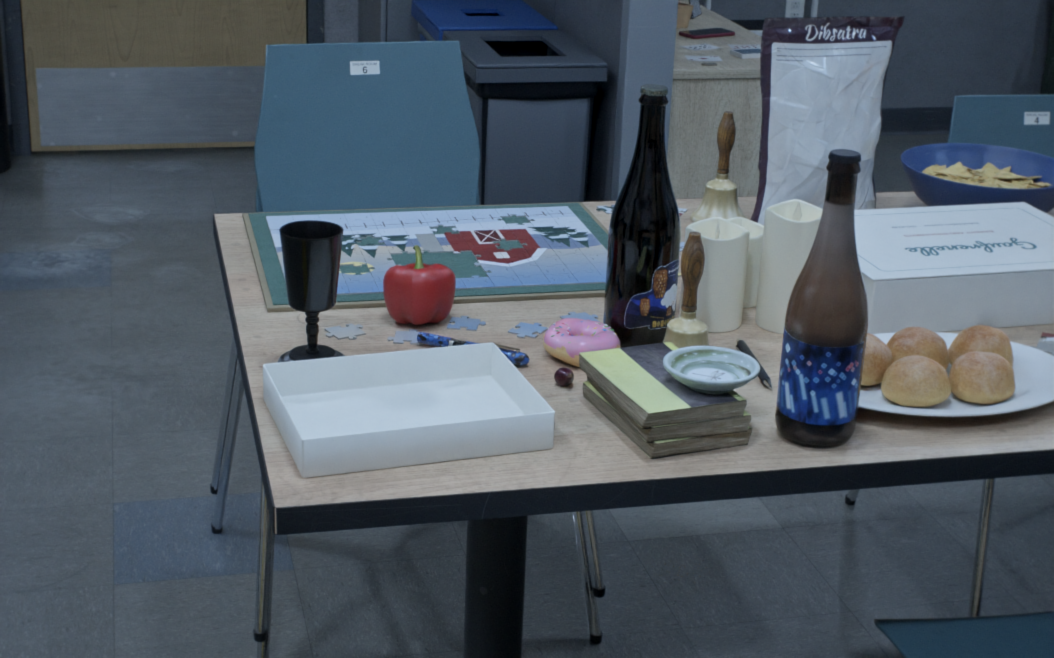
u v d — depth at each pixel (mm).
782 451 1597
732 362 1639
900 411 1650
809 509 3105
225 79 5311
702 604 2756
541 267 2068
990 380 1702
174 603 2692
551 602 2743
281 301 1919
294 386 1670
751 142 4112
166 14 5193
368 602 2719
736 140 4100
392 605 2713
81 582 2743
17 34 5099
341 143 2724
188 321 3908
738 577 2848
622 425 1623
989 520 2638
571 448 1585
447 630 2646
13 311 3925
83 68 5190
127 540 2886
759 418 1671
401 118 2750
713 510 3085
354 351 1800
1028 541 3017
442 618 2681
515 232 2202
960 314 1929
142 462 3181
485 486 1500
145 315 3935
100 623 2625
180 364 3655
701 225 1920
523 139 4014
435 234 2179
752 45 4321
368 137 2738
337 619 2665
